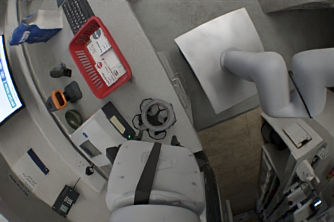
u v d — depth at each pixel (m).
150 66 0.423
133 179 0.095
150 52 0.400
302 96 0.168
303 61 0.136
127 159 0.122
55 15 0.284
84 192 0.491
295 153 0.707
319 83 0.116
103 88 0.446
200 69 0.505
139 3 0.984
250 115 1.454
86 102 0.519
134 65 0.425
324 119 0.568
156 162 0.118
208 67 0.497
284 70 0.184
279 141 1.133
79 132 0.382
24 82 0.317
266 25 0.912
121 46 0.395
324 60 0.091
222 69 0.493
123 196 0.075
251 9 0.865
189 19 1.041
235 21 0.387
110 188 0.082
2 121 0.146
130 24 0.356
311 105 0.150
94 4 0.311
